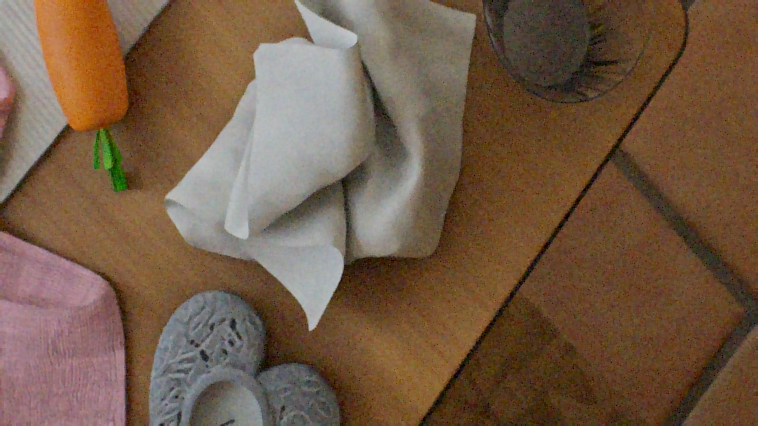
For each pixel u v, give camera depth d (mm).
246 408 515
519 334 822
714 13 1289
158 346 514
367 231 489
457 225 530
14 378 517
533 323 822
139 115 533
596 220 1280
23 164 528
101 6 497
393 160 507
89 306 513
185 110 533
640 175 1286
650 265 1278
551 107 532
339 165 463
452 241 530
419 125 485
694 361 1275
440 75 525
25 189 532
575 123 532
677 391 1273
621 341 1275
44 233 531
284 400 505
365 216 490
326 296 487
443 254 530
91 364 522
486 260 530
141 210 532
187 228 501
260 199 468
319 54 446
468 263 530
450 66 528
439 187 506
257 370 507
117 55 503
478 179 531
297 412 504
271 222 477
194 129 533
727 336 1277
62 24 485
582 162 531
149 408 511
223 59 534
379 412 527
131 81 534
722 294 1277
